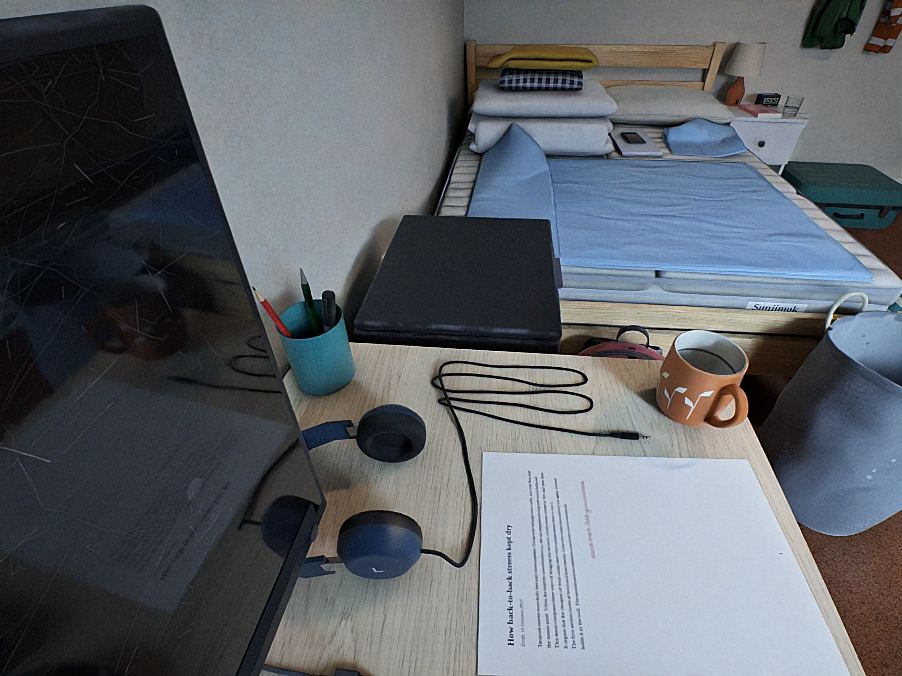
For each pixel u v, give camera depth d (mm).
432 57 1610
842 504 1044
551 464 483
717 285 1173
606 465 480
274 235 591
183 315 169
